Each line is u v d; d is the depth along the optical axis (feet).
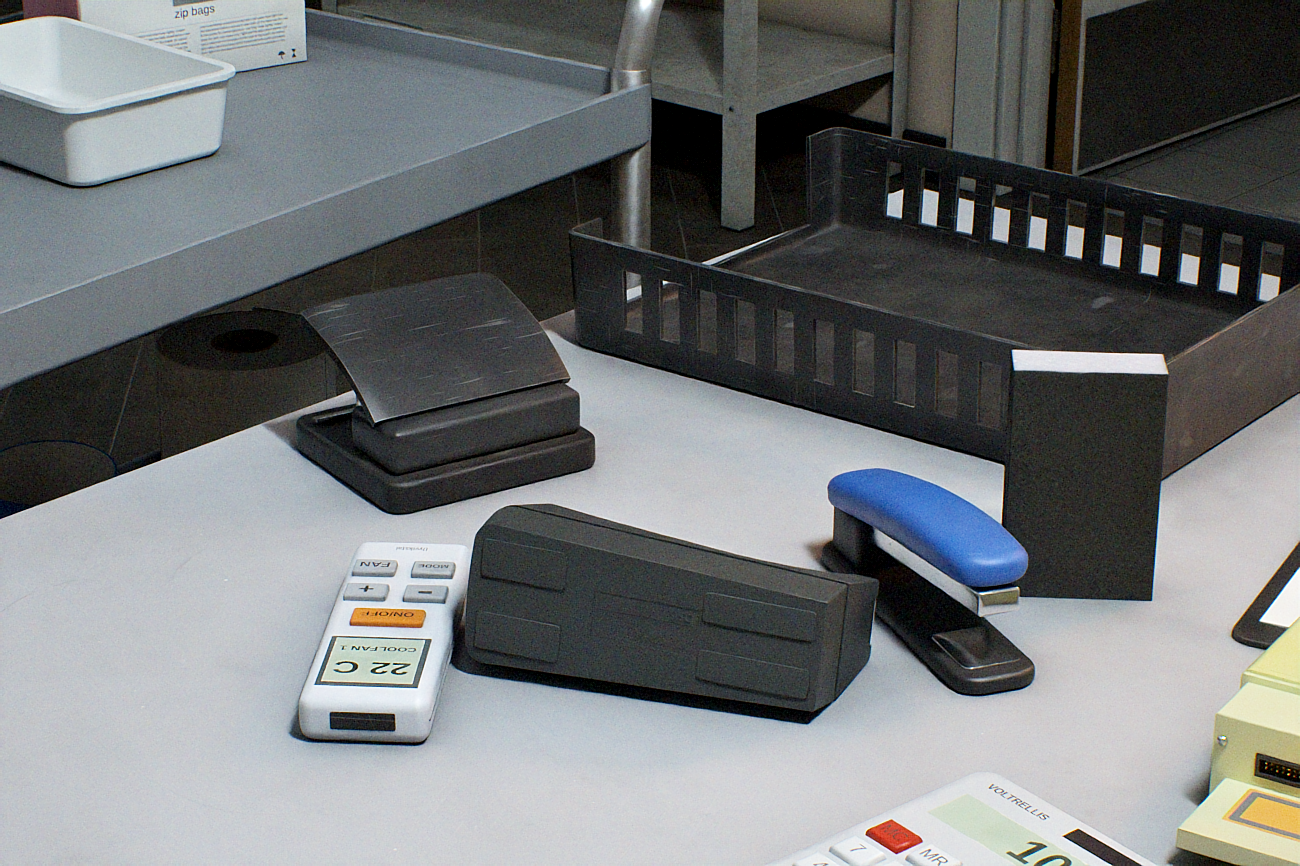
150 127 5.449
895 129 14.871
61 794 3.612
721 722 3.790
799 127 15.380
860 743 3.736
